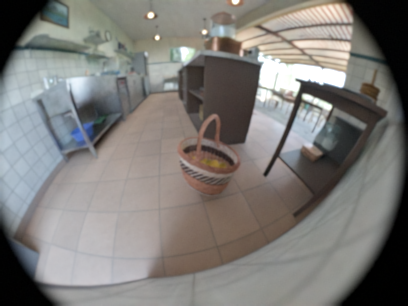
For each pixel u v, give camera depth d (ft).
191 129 5.197
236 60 2.412
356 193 0.284
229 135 3.894
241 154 3.717
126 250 1.362
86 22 2.332
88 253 1.083
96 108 5.176
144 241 1.564
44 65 1.290
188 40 12.202
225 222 1.937
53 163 2.300
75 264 0.801
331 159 2.197
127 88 6.532
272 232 1.647
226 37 2.487
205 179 2.058
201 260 1.373
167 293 0.359
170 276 1.062
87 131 3.283
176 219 1.986
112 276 0.919
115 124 6.001
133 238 1.571
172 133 4.863
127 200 2.222
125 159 3.391
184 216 2.047
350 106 0.682
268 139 4.649
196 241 1.648
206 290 0.343
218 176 1.971
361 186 0.271
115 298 0.205
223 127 3.637
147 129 5.229
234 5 3.289
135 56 10.542
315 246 0.245
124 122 6.177
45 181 1.818
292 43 6.516
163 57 13.055
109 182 2.572
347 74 1.582
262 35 7.404
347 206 0.287
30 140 1.337
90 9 2.016
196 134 4.803
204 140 2.714
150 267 1.207
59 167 2.580
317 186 1.525
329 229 0.274
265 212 2.028
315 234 0.371
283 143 2.166
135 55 10.462
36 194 1.345
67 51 2.115
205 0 4.076
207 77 2.589
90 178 2.584
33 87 1.146
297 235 0.677
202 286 0.427
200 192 2.490
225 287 0.323
